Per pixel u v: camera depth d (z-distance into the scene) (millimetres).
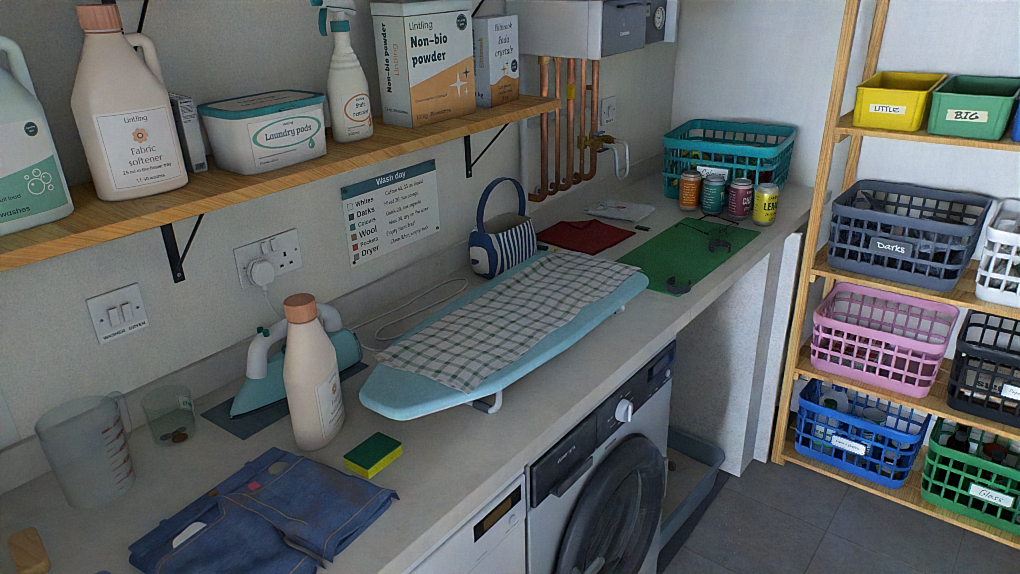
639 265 1893
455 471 1162
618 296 1546
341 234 1582
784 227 2132
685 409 2523
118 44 991
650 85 2537
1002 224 2187
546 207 2173
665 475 1764
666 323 1604
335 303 1596
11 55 915
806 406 2415
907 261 2134
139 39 1022
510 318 1460
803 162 2483
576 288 1583
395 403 1197
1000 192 2161
